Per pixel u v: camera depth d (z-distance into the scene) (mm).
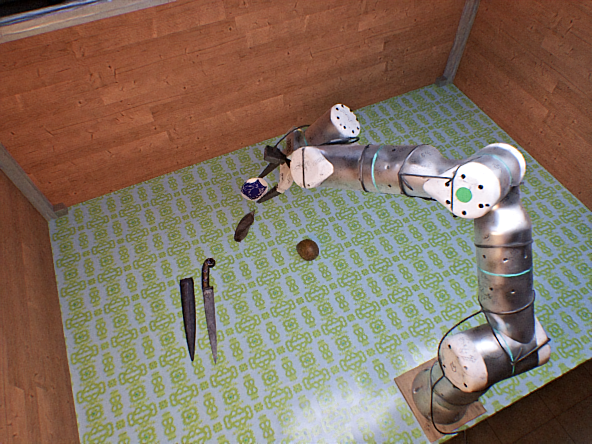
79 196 1650
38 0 2008
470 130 1864
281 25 1466
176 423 1209
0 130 1323
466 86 1974
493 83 1817
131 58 1329
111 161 1590
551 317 1366
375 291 1431
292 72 1639
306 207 1640
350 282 1452
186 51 1389
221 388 1261
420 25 1738
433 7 1695
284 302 1415
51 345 1245
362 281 1454
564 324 1352
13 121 1319
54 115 1361
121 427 1206
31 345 1126
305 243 1460
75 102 1359
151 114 1512
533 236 1544
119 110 1446
